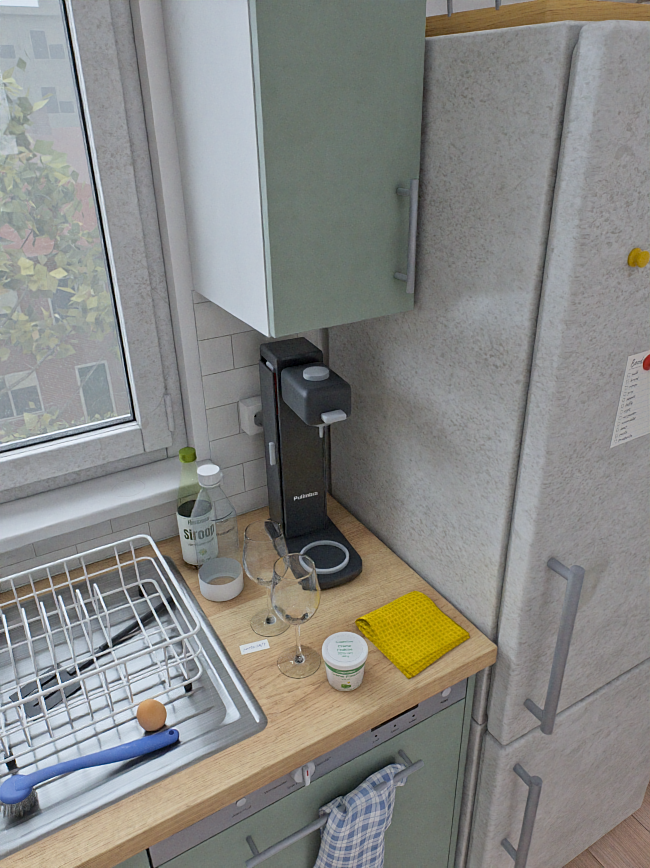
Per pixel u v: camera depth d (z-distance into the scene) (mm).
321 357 1244
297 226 939
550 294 866
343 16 857
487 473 1069
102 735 1004
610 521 1103
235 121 922
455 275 1018
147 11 1048
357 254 1008
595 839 1690
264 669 1108
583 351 890
